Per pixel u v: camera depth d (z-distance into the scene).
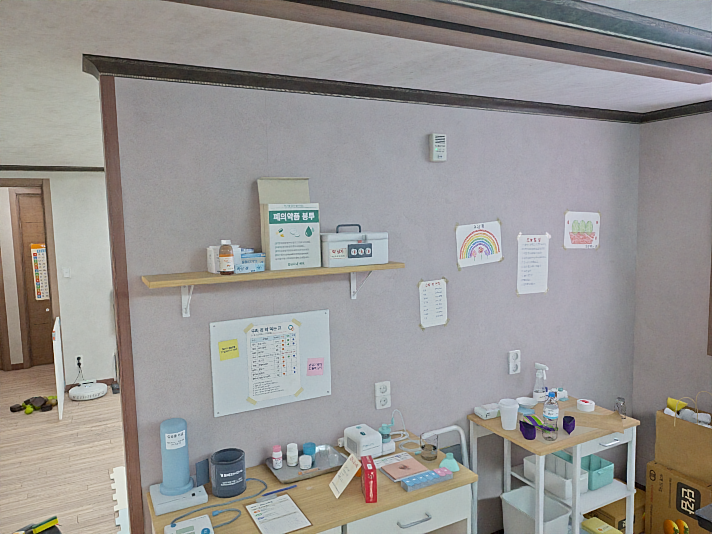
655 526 2.723
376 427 2.339
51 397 5.026
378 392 2.313
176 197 1.875
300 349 2.126
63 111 2.540
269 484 1.937
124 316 1.817
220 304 1.976
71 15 1.349
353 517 1.732
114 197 1.775
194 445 1.970
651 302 3.024
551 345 2.815
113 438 4.171
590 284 2.922
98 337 5.417
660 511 2.693
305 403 2.169
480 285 2.556
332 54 1.729
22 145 3.652
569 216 2.803
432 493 1.878
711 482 2.509
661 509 2.688
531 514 2.528
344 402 2.254
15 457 3.875
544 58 1.784
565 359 2.873
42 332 6.300
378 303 2.296
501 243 2.598
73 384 5.341
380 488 1.891
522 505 2.530
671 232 2.895
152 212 1.841
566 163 2.765
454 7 1.320
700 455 2.545
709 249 2.725
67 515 3.099
